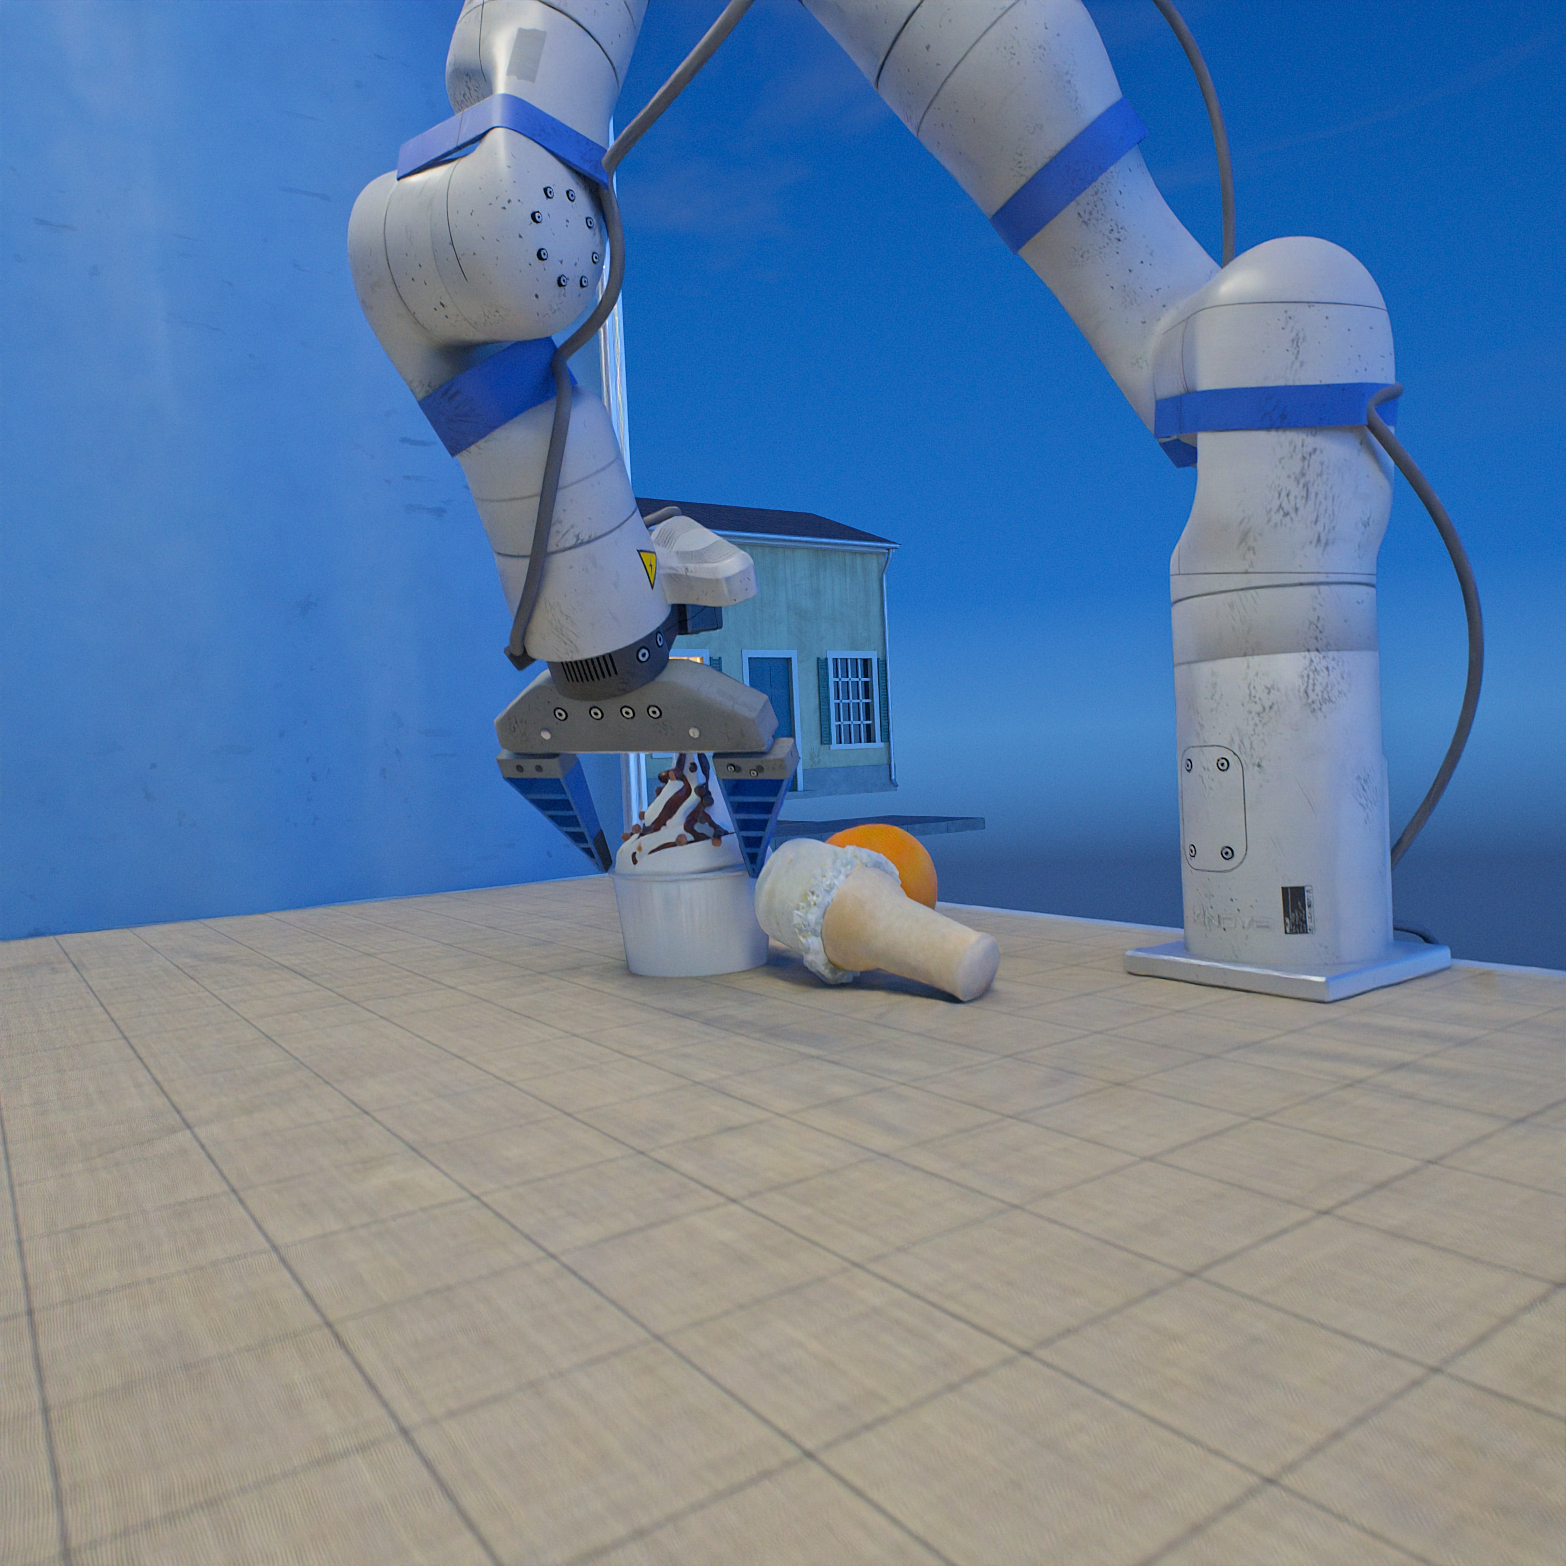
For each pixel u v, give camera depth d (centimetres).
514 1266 28.1
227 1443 21.2
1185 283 59.9
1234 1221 28.7
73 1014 61.9
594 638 54.1
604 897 103.8
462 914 96.5
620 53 49.8
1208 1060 43.0
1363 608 53.9
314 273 108.6
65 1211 33.2
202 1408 22.4
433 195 45.0
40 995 68.1
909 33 54.1
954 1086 41.2
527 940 80.5
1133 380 60.3
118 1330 25.8
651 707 58.0
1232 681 54.5
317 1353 24.4
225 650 103.0
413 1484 19.7
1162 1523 17.9
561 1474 19.8
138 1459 20.8
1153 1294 25.2
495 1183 33.8
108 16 99.1
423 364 49.9
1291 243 52.9
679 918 63.6
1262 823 53.9
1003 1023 50.2
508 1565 17.6
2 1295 27.9
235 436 103.8
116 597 99.6
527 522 51.3
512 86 45.4
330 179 109.3
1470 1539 17.2
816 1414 21.2
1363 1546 17.2
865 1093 40.9
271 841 105.2
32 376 96.4
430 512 113.9
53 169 97.5
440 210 44.7
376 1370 23.6
